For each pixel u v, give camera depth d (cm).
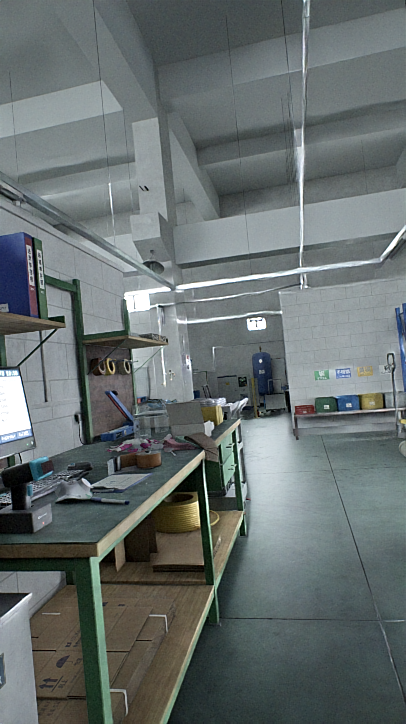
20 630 88.2
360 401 731.3
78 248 284.1
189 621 183.7
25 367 217.6
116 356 318.1
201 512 215.2
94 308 299.7
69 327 263.9
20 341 215.7
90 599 99.9
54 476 165.2
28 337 222.5
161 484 145.9
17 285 170.4
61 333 254.2
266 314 1213.2
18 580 197.0
